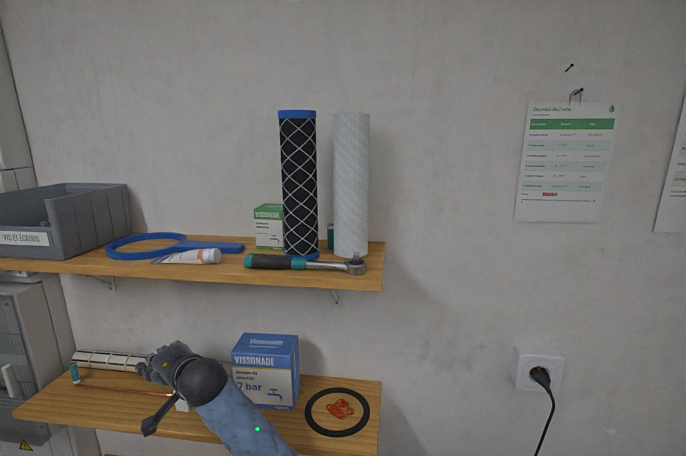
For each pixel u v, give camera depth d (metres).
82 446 0.957
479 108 0.642
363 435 0.677
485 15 0.603
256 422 0.561
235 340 0.852
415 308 0.764
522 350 0.728
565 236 0.680
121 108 0.739
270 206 0.693
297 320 0.813
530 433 0.805
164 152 0.751
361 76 0.656
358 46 0.644
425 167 0.683
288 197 0.595
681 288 0.675
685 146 0.608
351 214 0.605
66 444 0.938
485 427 0.817
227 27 0.667
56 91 0.749
